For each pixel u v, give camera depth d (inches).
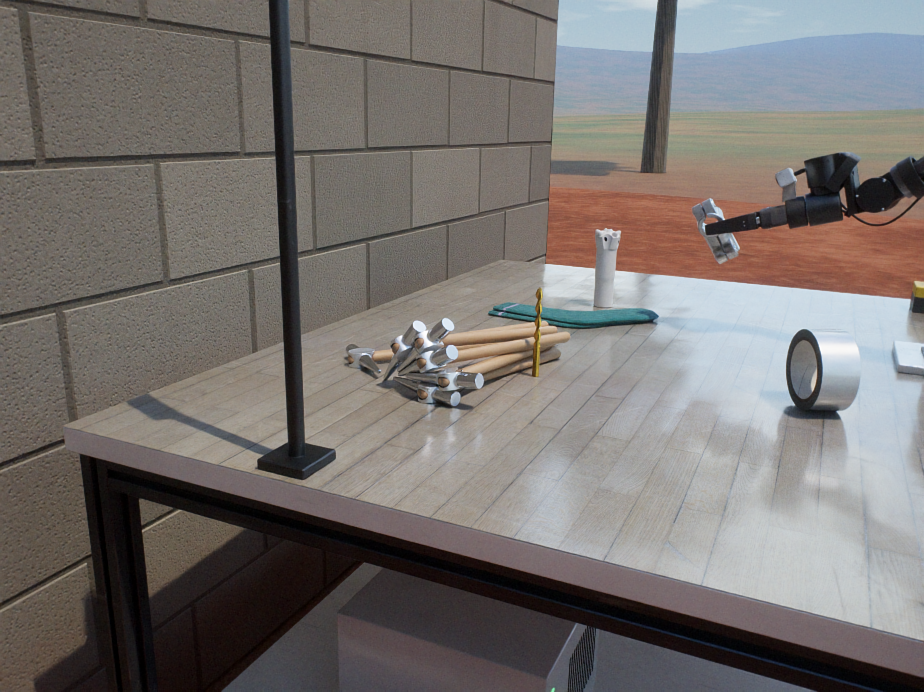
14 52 39.76
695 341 53.46
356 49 65.78
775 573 25.82
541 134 106.16
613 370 46.76
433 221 82.09
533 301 64.35
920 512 30.17
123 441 35.17
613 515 29.42
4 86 39.54
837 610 23.91
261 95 56.34
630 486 31.81
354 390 42.33
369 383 43.50
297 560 68.44
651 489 31.59
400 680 41.32
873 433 37.93
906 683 23.47
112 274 46.97
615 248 61.39
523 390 42.92
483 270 77.27
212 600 59.15
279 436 36.01
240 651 63.04
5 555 43.19
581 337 53.83
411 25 73.14
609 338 53.73
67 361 45.15
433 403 40.65
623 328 56.45
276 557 65.64
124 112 46.13
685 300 65.96
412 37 73.43
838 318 60.86
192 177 51.58
